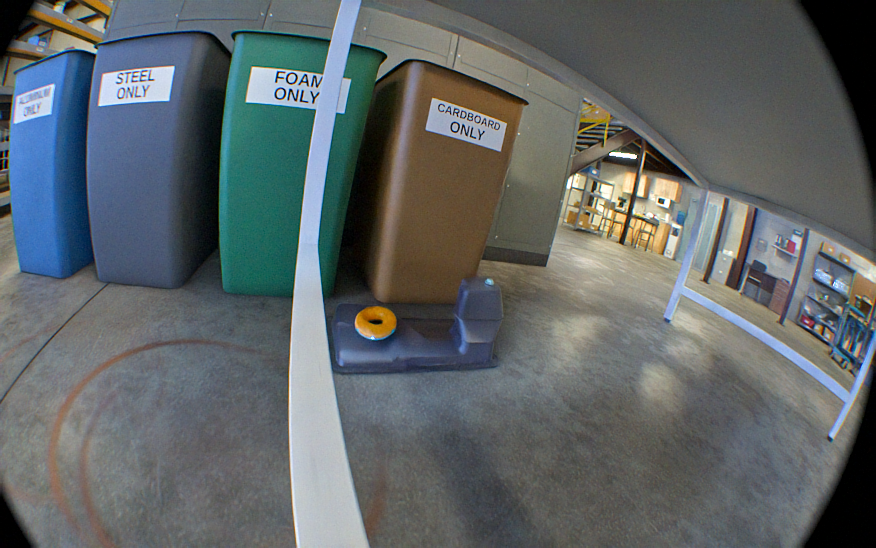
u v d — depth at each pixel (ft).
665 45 1.231
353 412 1.717
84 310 1.634
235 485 1.053
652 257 17.630
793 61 0.466
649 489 1.297
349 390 1.891
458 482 1.372
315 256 1.892
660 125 2.612
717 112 1.598
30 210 1.414
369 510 1.141
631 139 17.642
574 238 14.080
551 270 6.259
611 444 1.703
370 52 2.240
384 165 3.003
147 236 2.158
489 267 5.405
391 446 1.534
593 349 3.072
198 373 1.618
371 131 3.544
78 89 1.392
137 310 1.948
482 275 4.860
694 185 21.145
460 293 2.432
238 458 1.193
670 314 4.482
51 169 1.426
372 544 0.983
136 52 1.479
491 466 1.497
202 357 1.764
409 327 2.552
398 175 2.759
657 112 2.326
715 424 1.856
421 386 2.080
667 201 23.264
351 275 3.764
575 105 5.287
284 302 2.771
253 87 2.038
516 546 1.032
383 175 3.026
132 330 1.713
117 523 0.585
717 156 2.474
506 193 5.475
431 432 1.687
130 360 1.453
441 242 3.164
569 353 2.903
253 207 2.443
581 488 1.358
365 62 2.266
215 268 3.092
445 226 3.108
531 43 2.039
